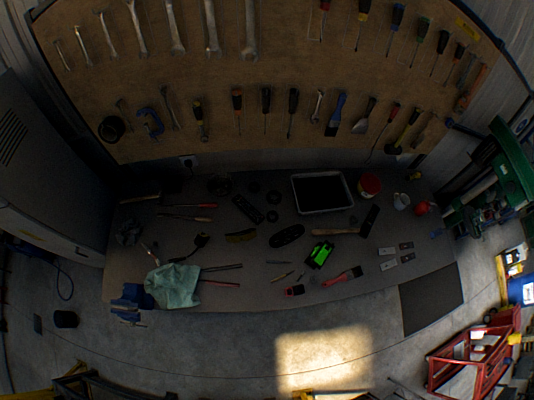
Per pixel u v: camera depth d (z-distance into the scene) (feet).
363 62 1.612
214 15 1.163
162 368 3.947
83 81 1.359
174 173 4.236
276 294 2.642
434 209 3.276
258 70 1.775
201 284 2.689
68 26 0.623
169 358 4.132
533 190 0.982
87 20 0.760
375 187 3.152
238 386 3.854
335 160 4.245
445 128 2.354
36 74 1.153
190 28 1.243
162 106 2.030
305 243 2.994
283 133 2.687
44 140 1.595
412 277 2.655
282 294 2.641
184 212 3.220
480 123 2.596
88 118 1.851
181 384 3.759
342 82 1.898
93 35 0.942
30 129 1.273
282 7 1.130
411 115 2.241
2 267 4.095
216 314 4.853
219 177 3.498
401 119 2.345
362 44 1.408
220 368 4.108
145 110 1.904
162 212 3.214
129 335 4.315
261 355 4.328
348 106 2.229
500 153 1.788
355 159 4.223
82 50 0.961
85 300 4.619
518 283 3.019
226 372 4.057
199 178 3.537
